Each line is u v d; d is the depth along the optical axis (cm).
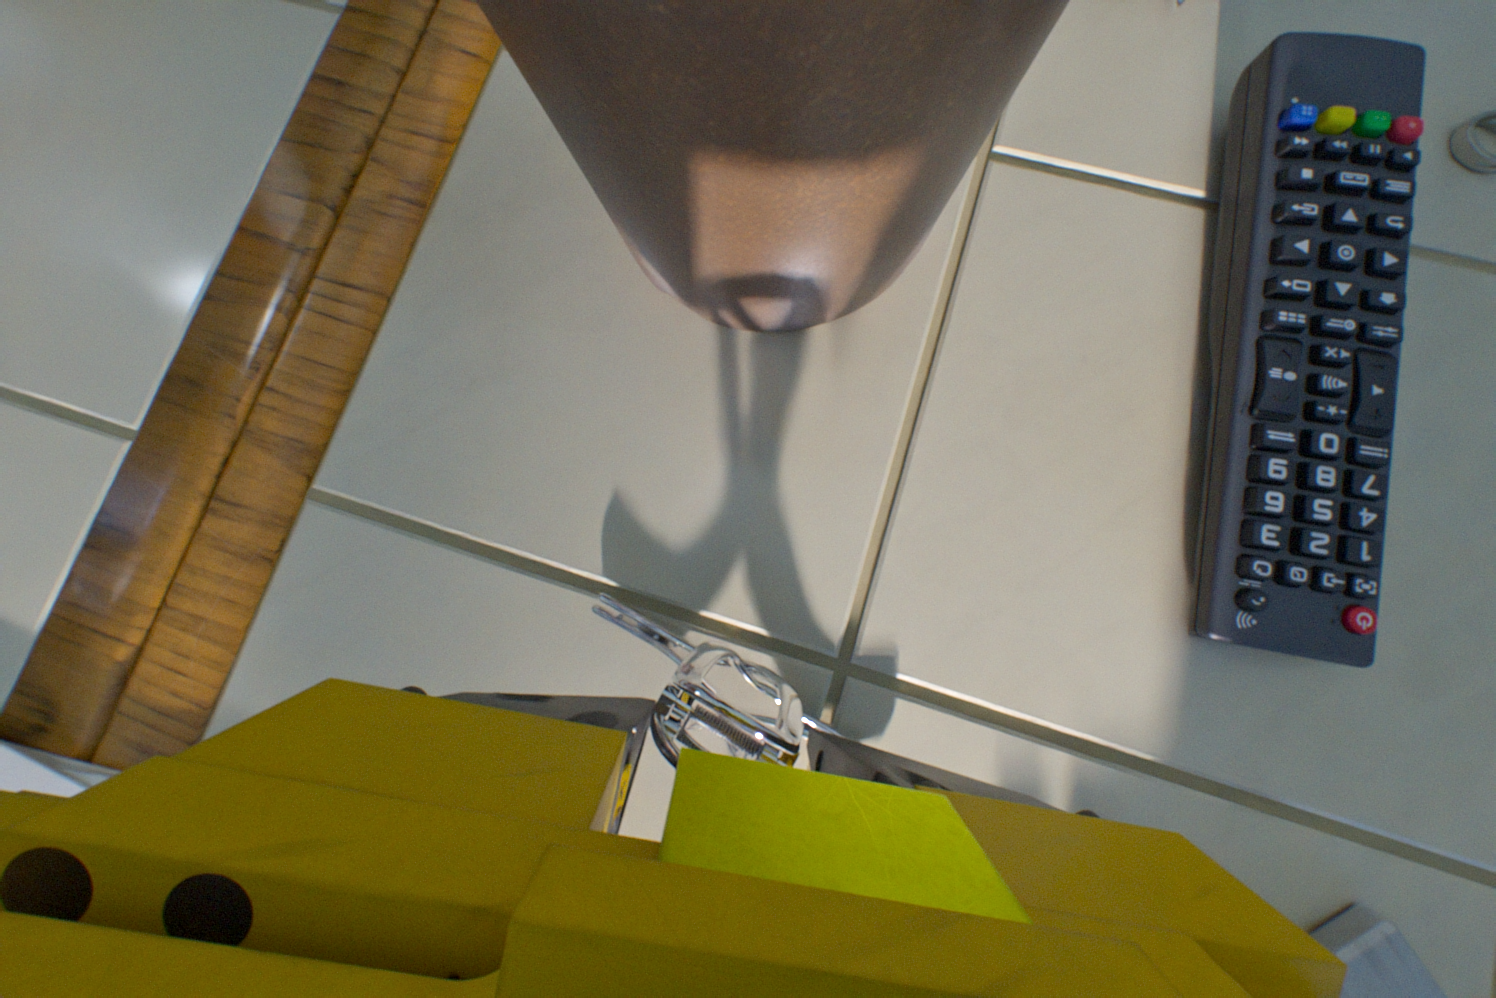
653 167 10.1
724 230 11.6
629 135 9.4
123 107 20.6
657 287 17.6
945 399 17.0
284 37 20.7
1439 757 14.7
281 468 17.8
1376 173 14.9
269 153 19.9
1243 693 15.2
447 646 16.6
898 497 16.7
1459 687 15.0
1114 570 15.9
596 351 17.9
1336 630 13.9
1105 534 16.1
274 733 5.4
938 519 16.4
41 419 18.6
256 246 19.3
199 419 18.3
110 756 16.6
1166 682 15.4
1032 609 15.9
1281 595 14.0
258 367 18.6
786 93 7.8
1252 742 15.0
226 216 19.5
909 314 17.5
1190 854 6.8
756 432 17.2
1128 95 18.4
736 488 16.9
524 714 6.8
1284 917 5.9
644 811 15.6
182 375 18.6
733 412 17.3
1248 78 16.5
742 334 17.7
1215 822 14.7
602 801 5.6
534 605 16.7
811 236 11.8
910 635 16.0
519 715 6.7
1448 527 15.6
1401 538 15.6
